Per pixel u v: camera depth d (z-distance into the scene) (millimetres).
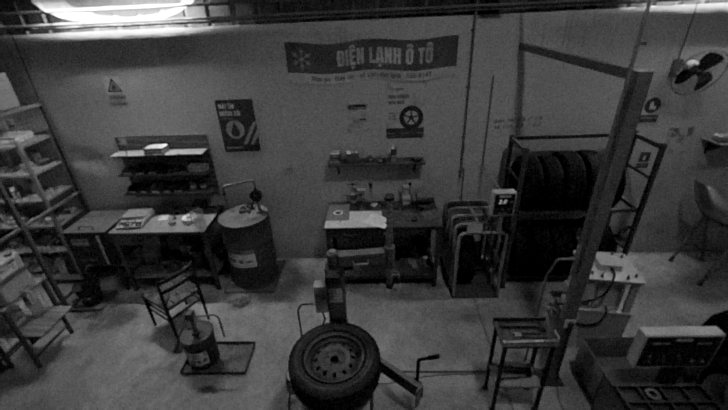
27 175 3994
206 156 4326
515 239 4058
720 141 3906
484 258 4601
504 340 2689
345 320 2807
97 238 4206
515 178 4205
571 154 3721
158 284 3460
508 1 3559
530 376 2927
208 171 4271
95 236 4193
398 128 4120
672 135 4078
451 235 4240
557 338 3009
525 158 3568
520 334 2718
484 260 4613
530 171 3670
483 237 4668
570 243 4000
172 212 4497
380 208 4369
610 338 3095
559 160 3801
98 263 4376
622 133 2187
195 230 4096
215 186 4472
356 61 3801
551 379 3223
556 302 3750
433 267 4426
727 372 2217
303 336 2658
